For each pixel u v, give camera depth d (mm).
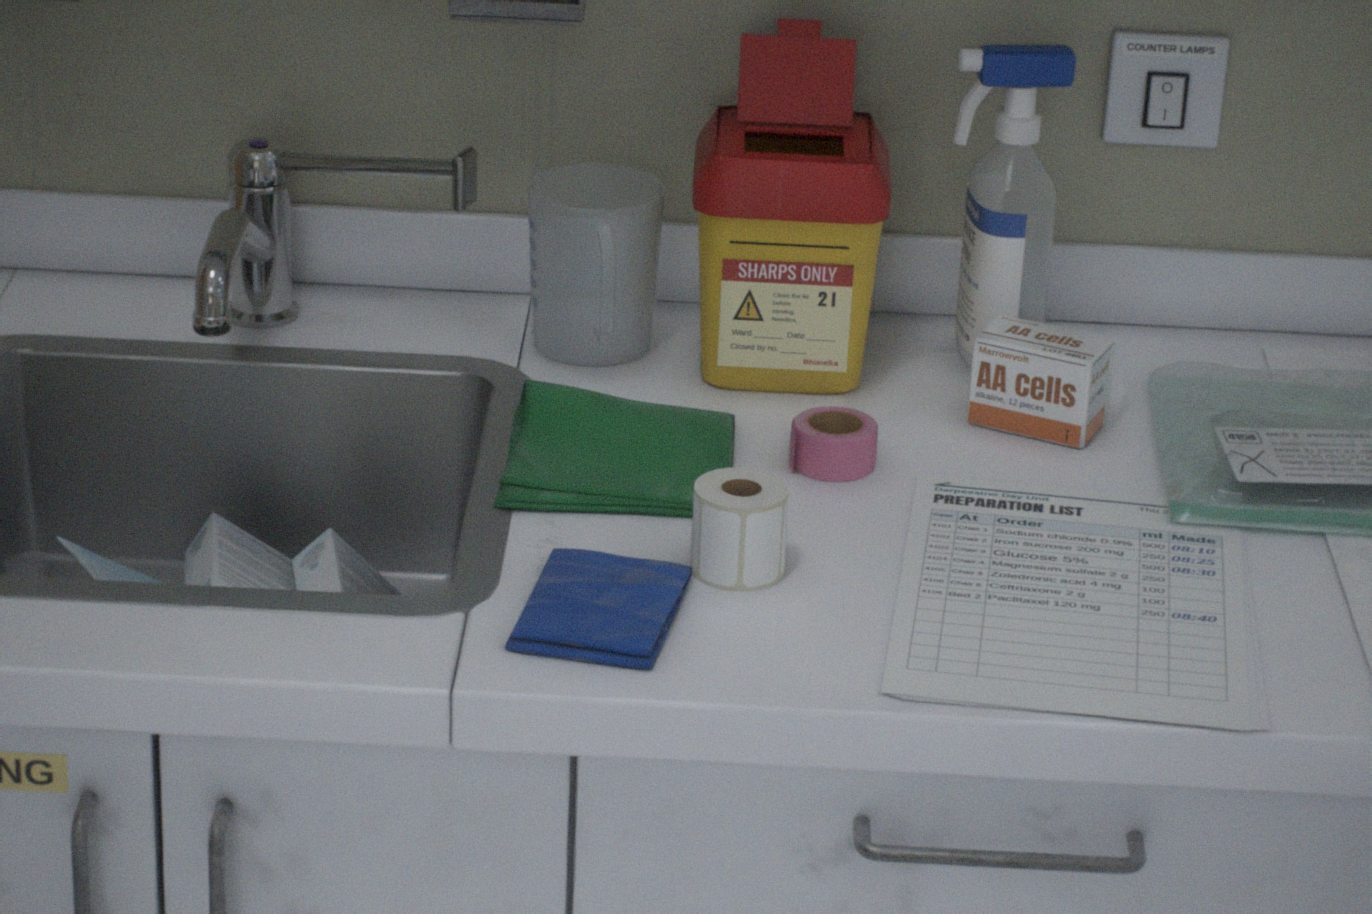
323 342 2260
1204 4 2258
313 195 2342
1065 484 2098
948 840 1875
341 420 2235
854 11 2269
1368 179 2310
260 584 2115
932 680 1846
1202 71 2269
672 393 2205
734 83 2294
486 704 1818
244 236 2127
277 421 2237
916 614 1919
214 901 1866
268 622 1880
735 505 1920
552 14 2189
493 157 2324
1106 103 2284
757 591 1942
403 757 1863
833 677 1848
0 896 1913
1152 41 2260
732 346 2193
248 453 2247
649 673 1843
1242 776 1821
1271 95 2285
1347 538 2038
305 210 2332
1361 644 1912
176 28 2291
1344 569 1997
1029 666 1866
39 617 1874
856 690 1835
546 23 2192
